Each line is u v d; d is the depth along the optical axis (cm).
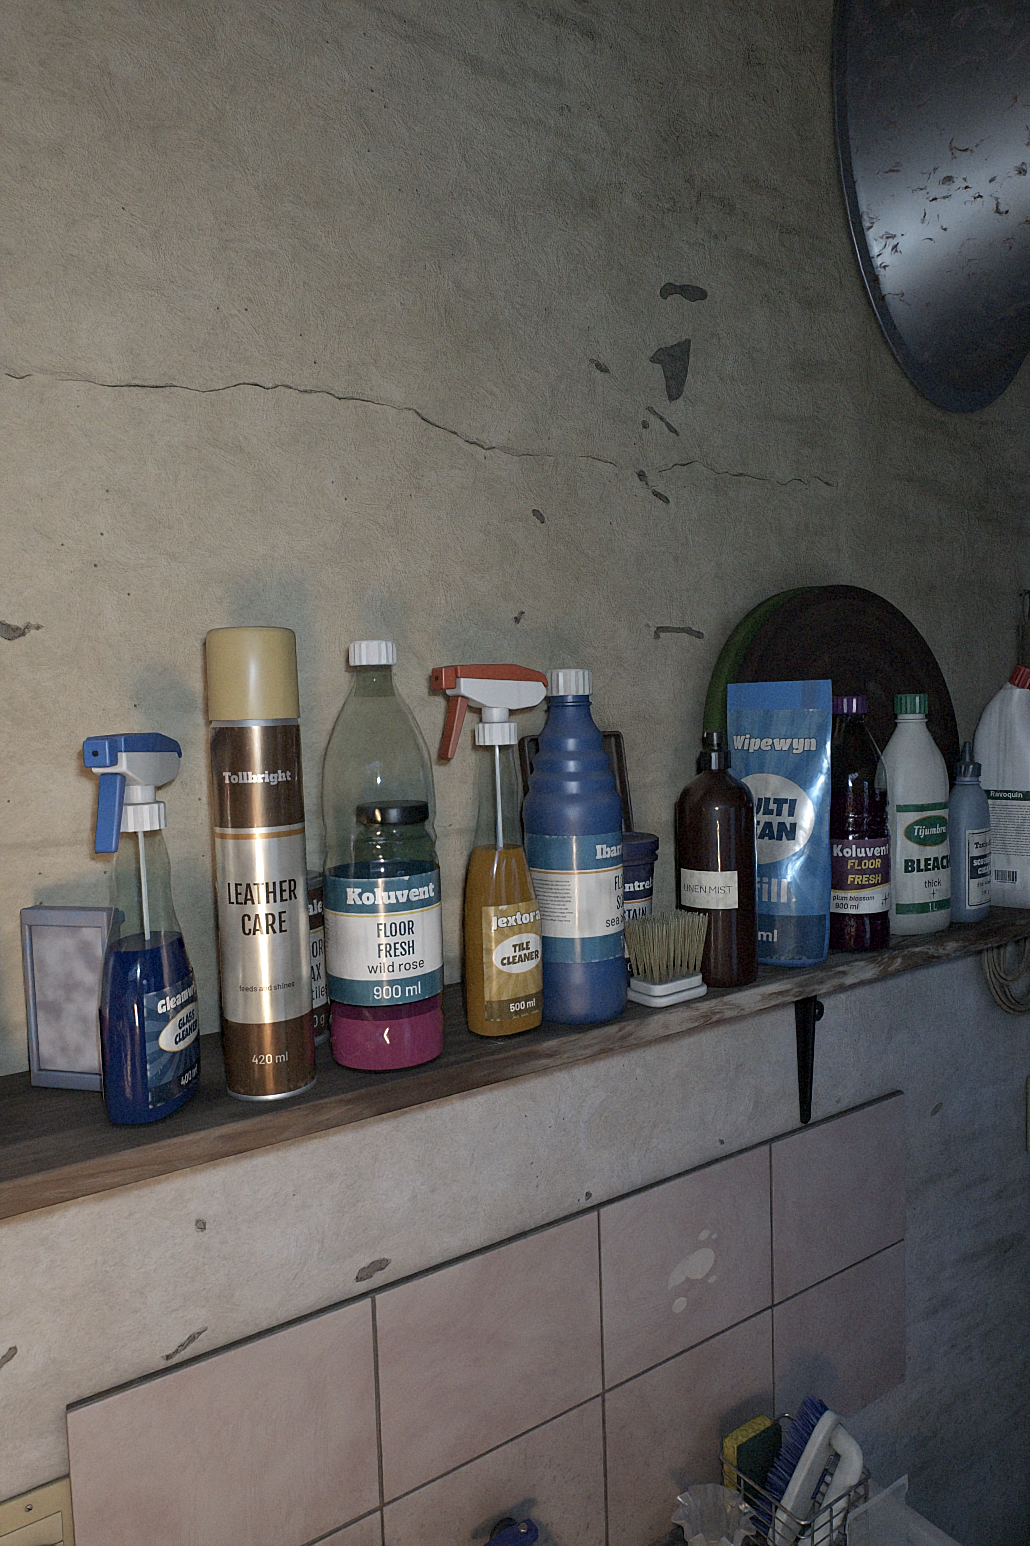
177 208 80.8
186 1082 68.4
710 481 114.0
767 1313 123.2
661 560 110.5
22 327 75.0
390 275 91.3
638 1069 111.5
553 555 102.5
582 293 103.2
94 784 79.0
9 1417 77.4
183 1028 68.1
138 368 79.6
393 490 92.3
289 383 86.4
